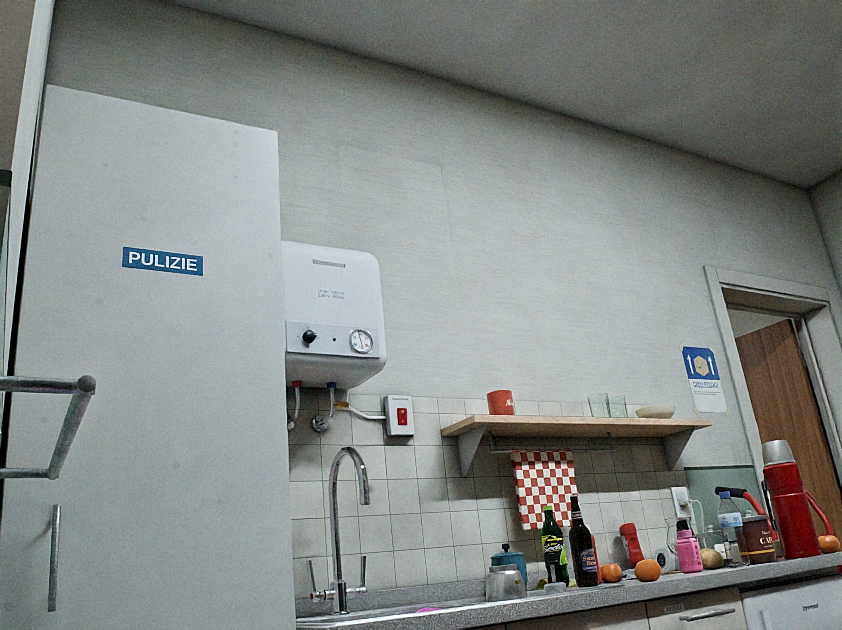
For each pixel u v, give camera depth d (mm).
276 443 1433
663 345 2891
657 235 3137
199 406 1383
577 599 1521
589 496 2415
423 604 1901
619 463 2535
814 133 3452
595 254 2885
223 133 1634
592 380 2624
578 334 2674
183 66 2244
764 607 1818
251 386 1450
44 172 1396
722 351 3071
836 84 3086
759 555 1991
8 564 1134
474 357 2395
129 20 2206
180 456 1332
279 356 1504
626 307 2862
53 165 1410
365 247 2338
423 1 2425
